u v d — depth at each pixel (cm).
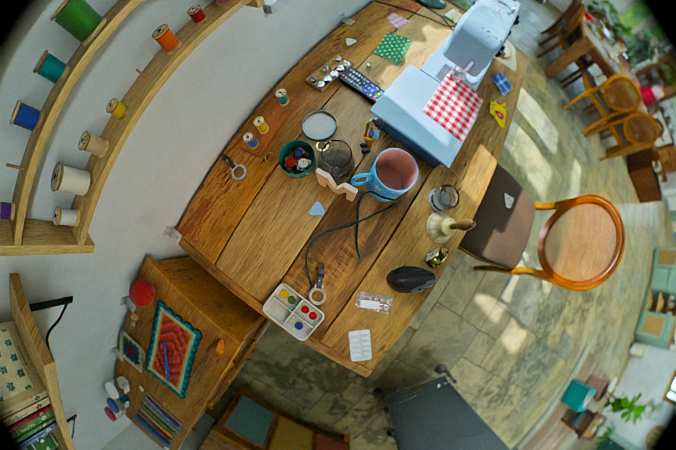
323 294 52.9
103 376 39.8
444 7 56.5
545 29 141.0
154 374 44.3
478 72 37.5
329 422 125.5
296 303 53.3
